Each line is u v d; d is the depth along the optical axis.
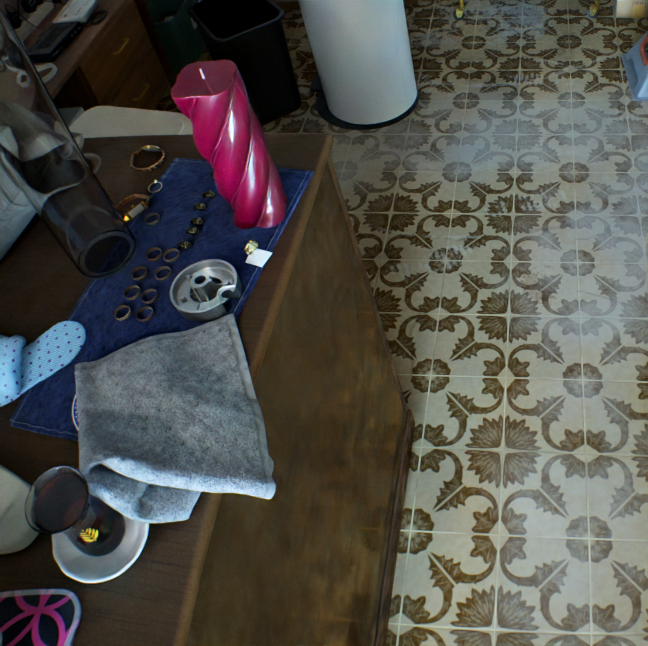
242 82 0.690
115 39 2.060
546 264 1.940
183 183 0.868
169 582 0.542
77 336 0.710
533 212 2.081
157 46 2.357
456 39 2.749
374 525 1.251
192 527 0.576
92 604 0.527
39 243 0.817
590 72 2.553
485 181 2.184
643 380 1.677
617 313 1.815
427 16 2.880
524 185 2.163
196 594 0.545
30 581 0.540
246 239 0.797
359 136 2.366
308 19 2.113
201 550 0.564
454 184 2.182
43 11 2.073
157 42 2.347
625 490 1.498
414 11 2.913
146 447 0.579
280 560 0.770
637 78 2.508
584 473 1.528
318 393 0.910
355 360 1.097
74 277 0.776
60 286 0.768
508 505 1.488
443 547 1.435
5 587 0.538
